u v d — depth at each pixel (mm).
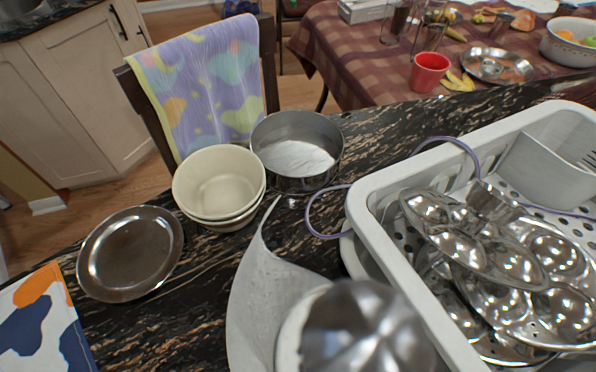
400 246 456
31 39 1010
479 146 448
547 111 488
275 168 578
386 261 335
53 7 1031
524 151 483
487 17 1258
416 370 78
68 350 392
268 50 815
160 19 2920
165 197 540
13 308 424
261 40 787
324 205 526
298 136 632
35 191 1474
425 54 952
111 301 420
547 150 452
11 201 1624
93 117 1319
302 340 93
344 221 506
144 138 1632
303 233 493
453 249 311
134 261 464
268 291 199
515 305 356
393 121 657
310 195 539
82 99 1252
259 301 213
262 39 786
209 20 2896
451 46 1151
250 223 505
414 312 90
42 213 1569
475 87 990
